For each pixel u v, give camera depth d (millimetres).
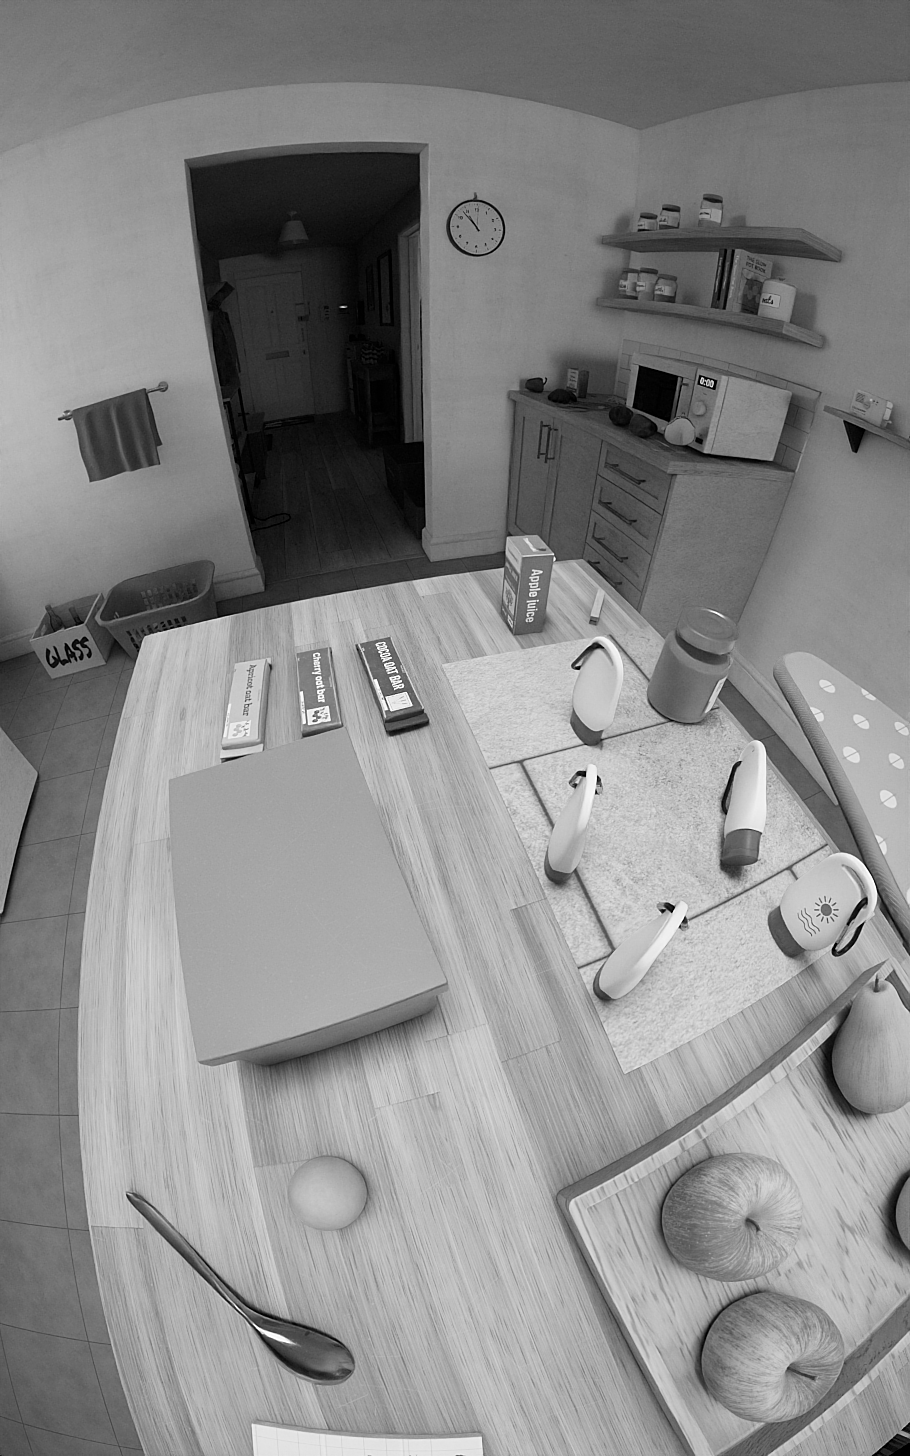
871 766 454
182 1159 203
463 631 566
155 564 2074
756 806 322
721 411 1143
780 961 289
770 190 829
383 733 454
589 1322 139
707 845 364
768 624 1623
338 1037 247
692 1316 129
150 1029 260
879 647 1167
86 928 305
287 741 446
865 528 1109
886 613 1116
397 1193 202
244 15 381
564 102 964
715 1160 177
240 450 2749
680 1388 94
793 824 373
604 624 581
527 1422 93
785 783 406
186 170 955
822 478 1203
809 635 1441
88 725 1704
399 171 1880
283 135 948
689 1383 96
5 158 590
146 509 1874
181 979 288
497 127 1069
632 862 357
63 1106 777
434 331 1708
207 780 304
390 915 244
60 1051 875
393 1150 221
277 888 253
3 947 1043
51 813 1400
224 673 517
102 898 325
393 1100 243
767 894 329
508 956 309
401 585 641
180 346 1444
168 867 350
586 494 1697
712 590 1597
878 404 861
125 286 1186
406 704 455
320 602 615
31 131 540
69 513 1732
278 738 449
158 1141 208
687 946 306
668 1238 156
